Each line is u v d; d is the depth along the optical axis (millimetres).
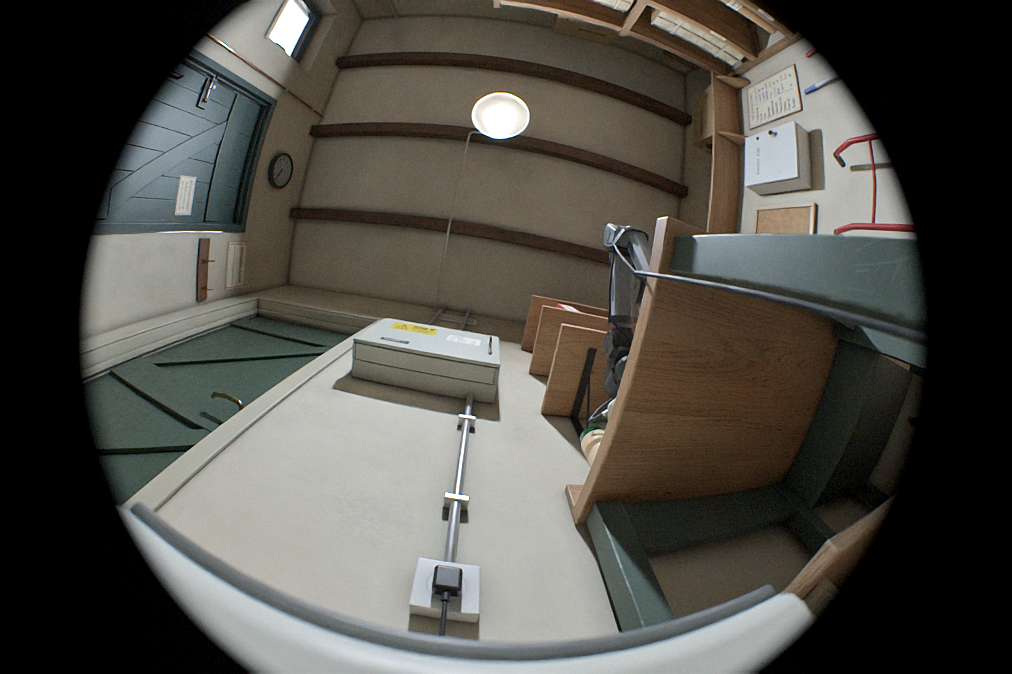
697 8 864
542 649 63
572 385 909
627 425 440
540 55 1803
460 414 783
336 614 61
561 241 2081
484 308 2281
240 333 1223
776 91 889
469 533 441
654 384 426
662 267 387
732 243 256
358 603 260
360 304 1931
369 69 1763
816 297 152
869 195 522
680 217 2119
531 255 2205
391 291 2226
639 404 432
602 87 1796
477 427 792
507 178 2068
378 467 551
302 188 1990
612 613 298
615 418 448
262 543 283
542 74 1799
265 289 1853
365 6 1404
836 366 428
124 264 600
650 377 423
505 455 690
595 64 1824
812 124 729
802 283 164
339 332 1600
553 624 282
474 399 932
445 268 2204
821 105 632
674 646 56
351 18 1440
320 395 751
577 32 1390
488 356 960
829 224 768
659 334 408
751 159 1128
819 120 678
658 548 371
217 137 968
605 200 2122
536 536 455
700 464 471
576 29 1357
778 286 192
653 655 54
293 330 1413
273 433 534
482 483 578
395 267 2186
